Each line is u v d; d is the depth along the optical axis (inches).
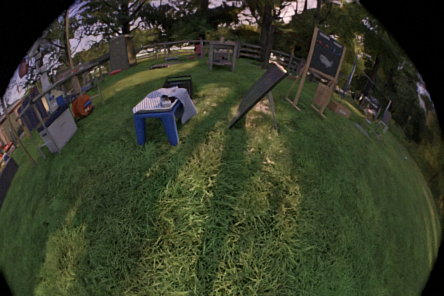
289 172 31.48
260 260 19.61
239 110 42.62
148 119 42.84
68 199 22.00
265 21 145.70
